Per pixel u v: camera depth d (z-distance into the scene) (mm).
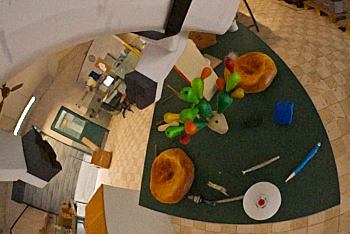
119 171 2430
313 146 176
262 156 274
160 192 411
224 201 279
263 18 1447
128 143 2676
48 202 1765
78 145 3225
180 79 745
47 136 2390
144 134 2346
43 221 1128
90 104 3931
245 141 328
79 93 3641
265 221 185
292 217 142
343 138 338
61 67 3116
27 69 1392
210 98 499
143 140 2275
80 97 3651
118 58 2927
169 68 61
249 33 496
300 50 828
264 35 1318
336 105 440
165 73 62
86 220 931
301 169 182
